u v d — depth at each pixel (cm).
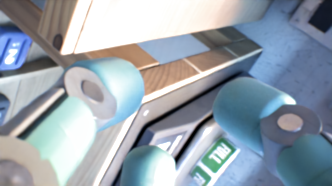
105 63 9.2
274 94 10.0
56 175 5.9
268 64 66.7
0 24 52.7
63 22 23.6
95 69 8.9
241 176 75.7
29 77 66.2
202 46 72.6
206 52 49.9
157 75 37.4
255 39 67.0
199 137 41.5
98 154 36.9
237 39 62.3
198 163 52.0
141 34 31.7
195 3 36.6
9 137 5.6
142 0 28.1
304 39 62.1
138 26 30.3
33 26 37.8
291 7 62.1
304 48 62.5
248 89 10.4
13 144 5.6
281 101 9.8
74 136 6.8
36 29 37.6
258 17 62.1
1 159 5.3
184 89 40.1
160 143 38.1
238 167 75.6
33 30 38.0
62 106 7.1
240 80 10.9
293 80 64.9
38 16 37.0
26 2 37.6
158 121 37.7
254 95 10.1
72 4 22.8
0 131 5.9
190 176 59.8
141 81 10.2
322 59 61.2
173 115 39.7
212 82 49.0
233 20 51.4
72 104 7.3
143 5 28.7
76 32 24.1
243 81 10.8
